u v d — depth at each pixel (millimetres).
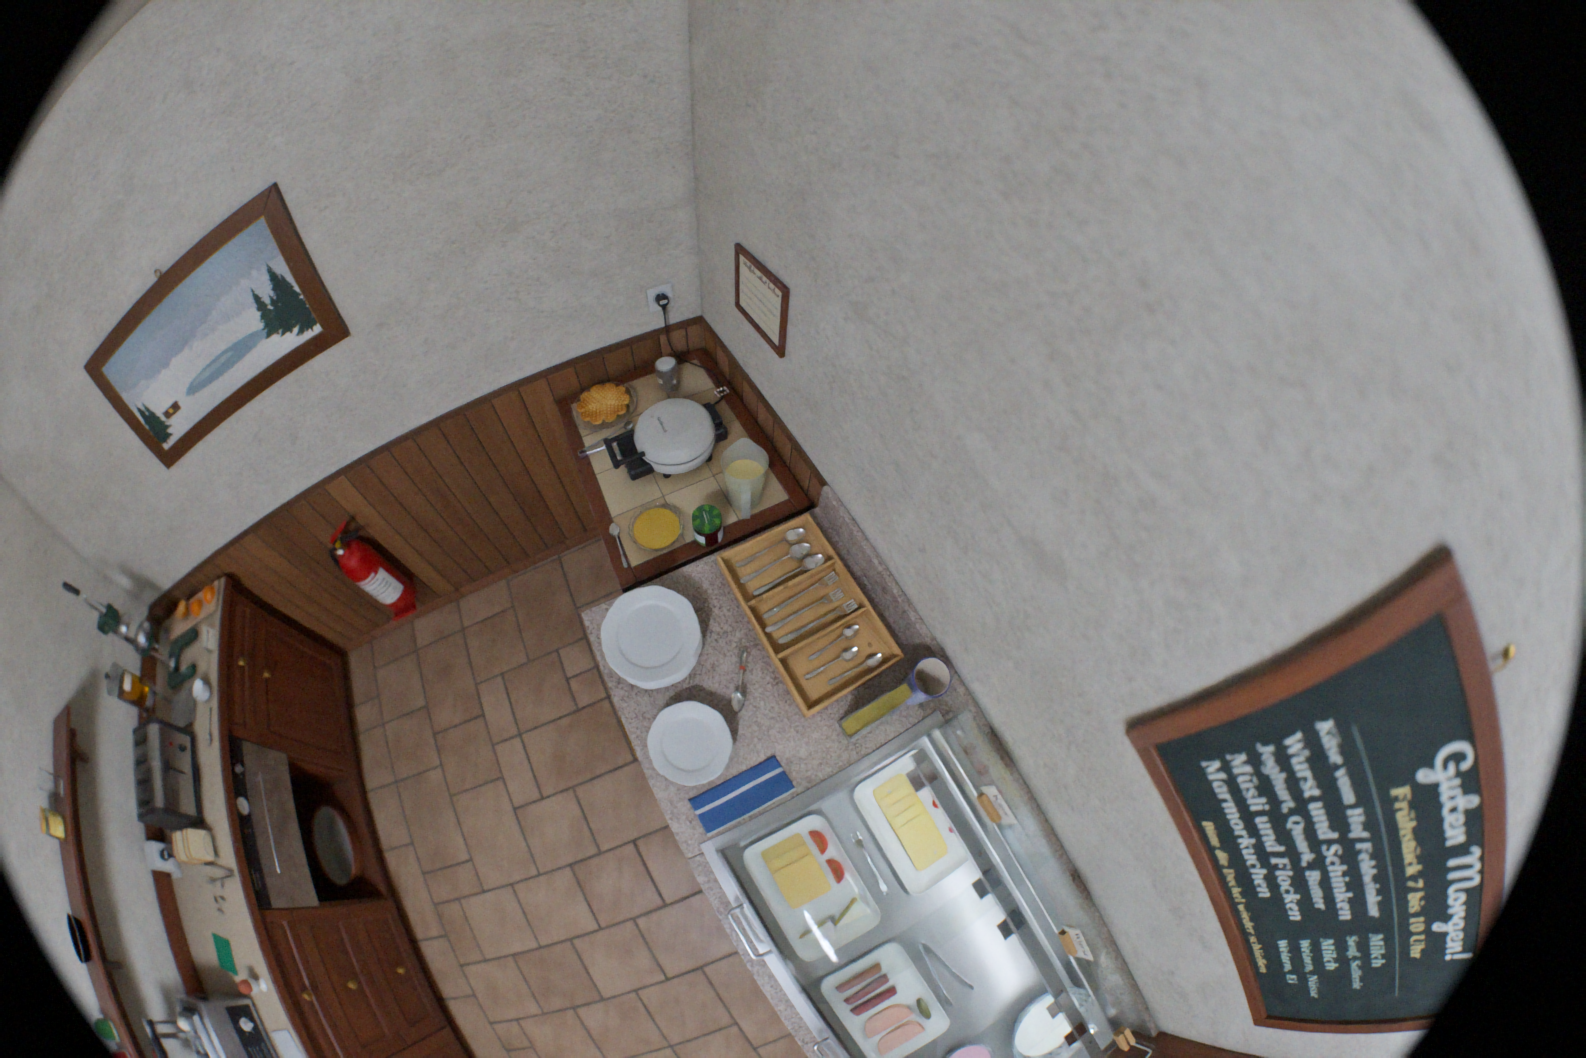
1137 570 455
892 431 838
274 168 479
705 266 1318
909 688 911
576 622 1978
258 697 1026
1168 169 239
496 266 1042
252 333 696
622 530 1228
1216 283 254
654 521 1205
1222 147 180
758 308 1108
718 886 775
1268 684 284
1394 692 137
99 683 438
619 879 1446
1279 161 140
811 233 788
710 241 1207
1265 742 293
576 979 1204
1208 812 373
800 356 1037
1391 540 150
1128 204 295
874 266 683
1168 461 375
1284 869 238
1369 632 168
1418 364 93
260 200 496
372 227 759
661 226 1198
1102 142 281
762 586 1106
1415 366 96
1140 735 475
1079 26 214
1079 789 650
